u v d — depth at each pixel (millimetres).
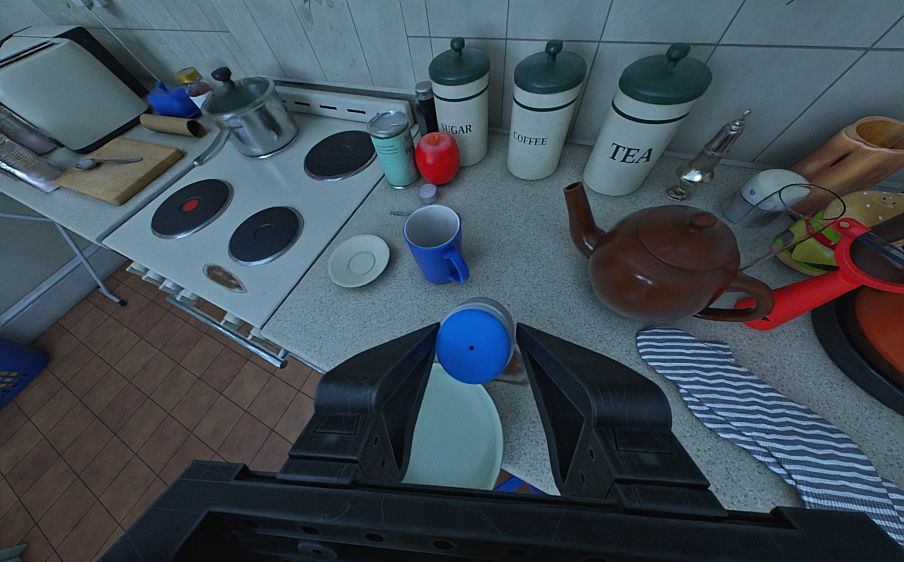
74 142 731
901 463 241
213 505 55
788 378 283
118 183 620
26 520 1144
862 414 261
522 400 306
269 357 544
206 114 557
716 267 234
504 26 413
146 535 51
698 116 405
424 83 488
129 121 795
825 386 276
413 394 110
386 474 80
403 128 420
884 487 224
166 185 635
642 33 358
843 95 329
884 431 253
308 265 458
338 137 630
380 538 54
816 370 284
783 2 293
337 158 592
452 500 53
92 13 729
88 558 1048
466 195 481
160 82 742
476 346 119
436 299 385
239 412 1253
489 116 544
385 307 389
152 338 1527
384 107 594
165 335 1525
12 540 1113
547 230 419
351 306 397
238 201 571
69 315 1698
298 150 640
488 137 557
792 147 389
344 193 539
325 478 58
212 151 495
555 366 87
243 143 606
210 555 55
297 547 60
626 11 347
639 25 353
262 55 660
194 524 52
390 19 472
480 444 280
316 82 655
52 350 1578
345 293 410
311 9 516
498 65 461
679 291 245
